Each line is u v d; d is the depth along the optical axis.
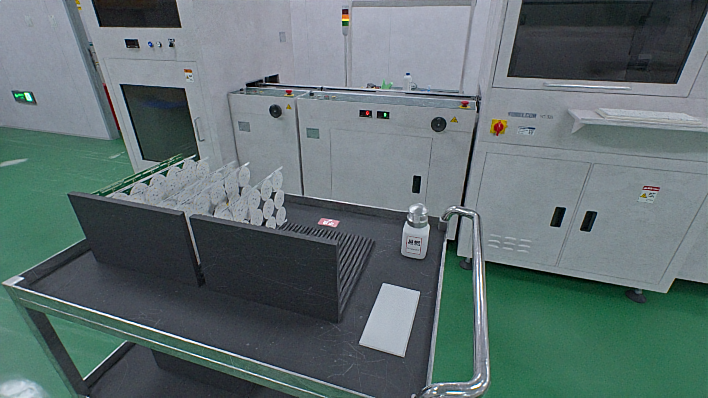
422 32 4.092
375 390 0.467
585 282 1.859
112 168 3.299
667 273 1.591
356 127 1.905
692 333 1.553
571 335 1.541
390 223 0.860
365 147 1.942
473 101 1.867
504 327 1.580
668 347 1.485
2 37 3.924
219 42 1.946
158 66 1.951
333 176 2.093
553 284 1.844
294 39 4.604
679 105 1.301
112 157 3.569
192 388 0.801
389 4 2.301
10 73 4.147
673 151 1.372
